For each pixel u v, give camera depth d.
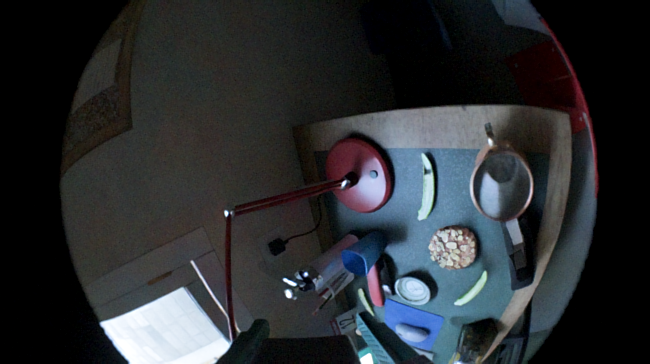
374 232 0.476
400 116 0.357
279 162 0.558
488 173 0.275
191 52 0.347
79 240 0.149
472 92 0.784
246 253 0.499
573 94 0.174
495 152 0.185
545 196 0.201
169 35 0.290
